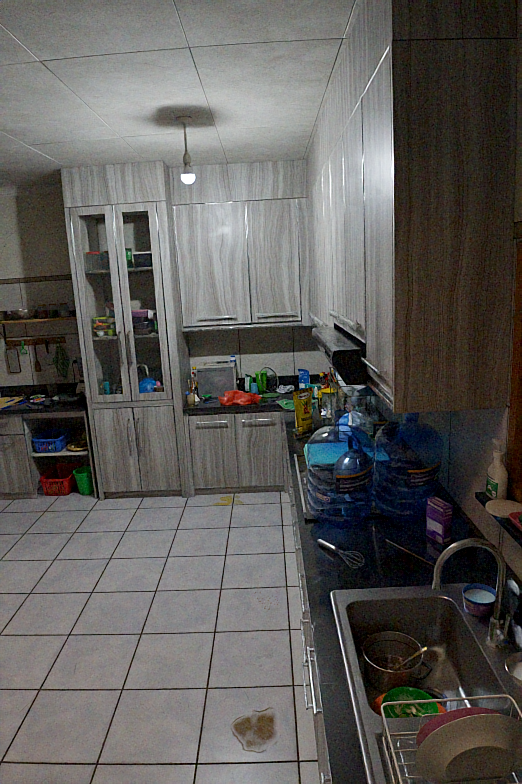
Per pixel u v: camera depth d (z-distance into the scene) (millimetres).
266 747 2016
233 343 4810
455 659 1581
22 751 2026
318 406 4134
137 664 2517
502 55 1352
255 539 3707
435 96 1380
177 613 2909
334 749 1121
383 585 1729
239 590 3103
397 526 2128
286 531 3800
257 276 4330
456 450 2032
